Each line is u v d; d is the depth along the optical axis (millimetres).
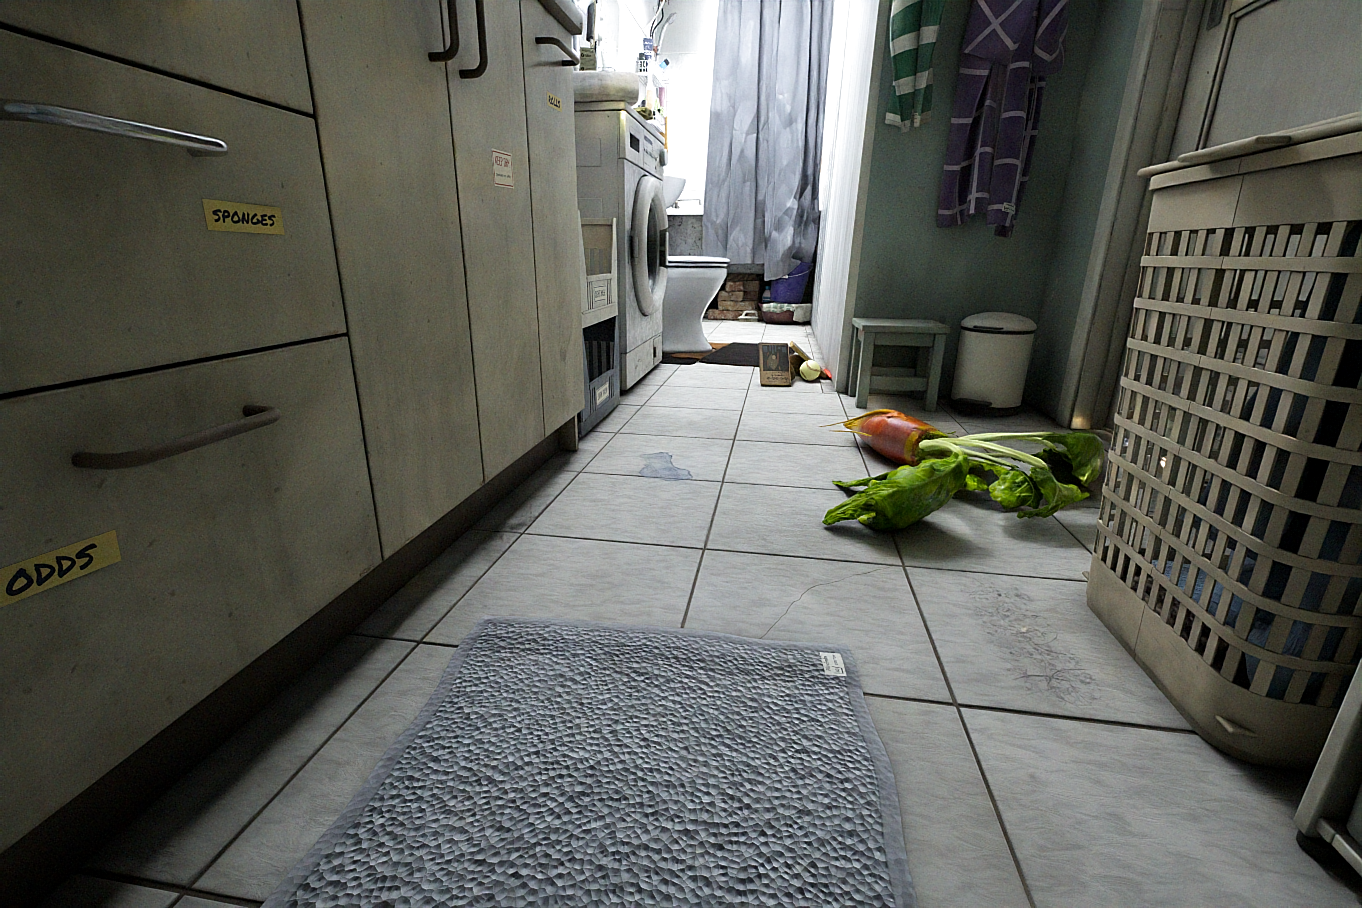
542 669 671
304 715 611
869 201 1900
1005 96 1682
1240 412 553
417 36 701
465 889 439
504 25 906
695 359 2662
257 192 503
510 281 979
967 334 1797
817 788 523
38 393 363
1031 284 1897
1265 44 1188
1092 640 749
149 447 396
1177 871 467
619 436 1551
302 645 665
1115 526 754
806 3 3550
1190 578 614
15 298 349
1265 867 471
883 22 1753
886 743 586
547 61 1070
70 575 385
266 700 621
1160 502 666
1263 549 524
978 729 605
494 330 935
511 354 1000
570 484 1227
